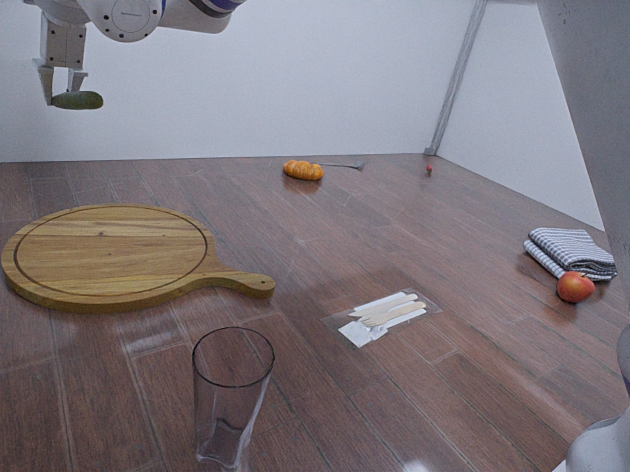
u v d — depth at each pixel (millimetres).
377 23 1335
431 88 1627
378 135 1586
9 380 460
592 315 831
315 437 469
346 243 906
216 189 1032
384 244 937
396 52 1438
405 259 892
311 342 607
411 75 1531
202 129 1172
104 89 985
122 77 994
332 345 609
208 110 1155
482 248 1019
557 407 584
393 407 528
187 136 1157
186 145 1168
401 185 1339
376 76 1439
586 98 220
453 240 1029
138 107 1047
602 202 238
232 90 1167
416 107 1631
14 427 415
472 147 1658
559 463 501
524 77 1454
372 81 1440
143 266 660
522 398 586
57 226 715
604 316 836
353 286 760
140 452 417
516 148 1510
